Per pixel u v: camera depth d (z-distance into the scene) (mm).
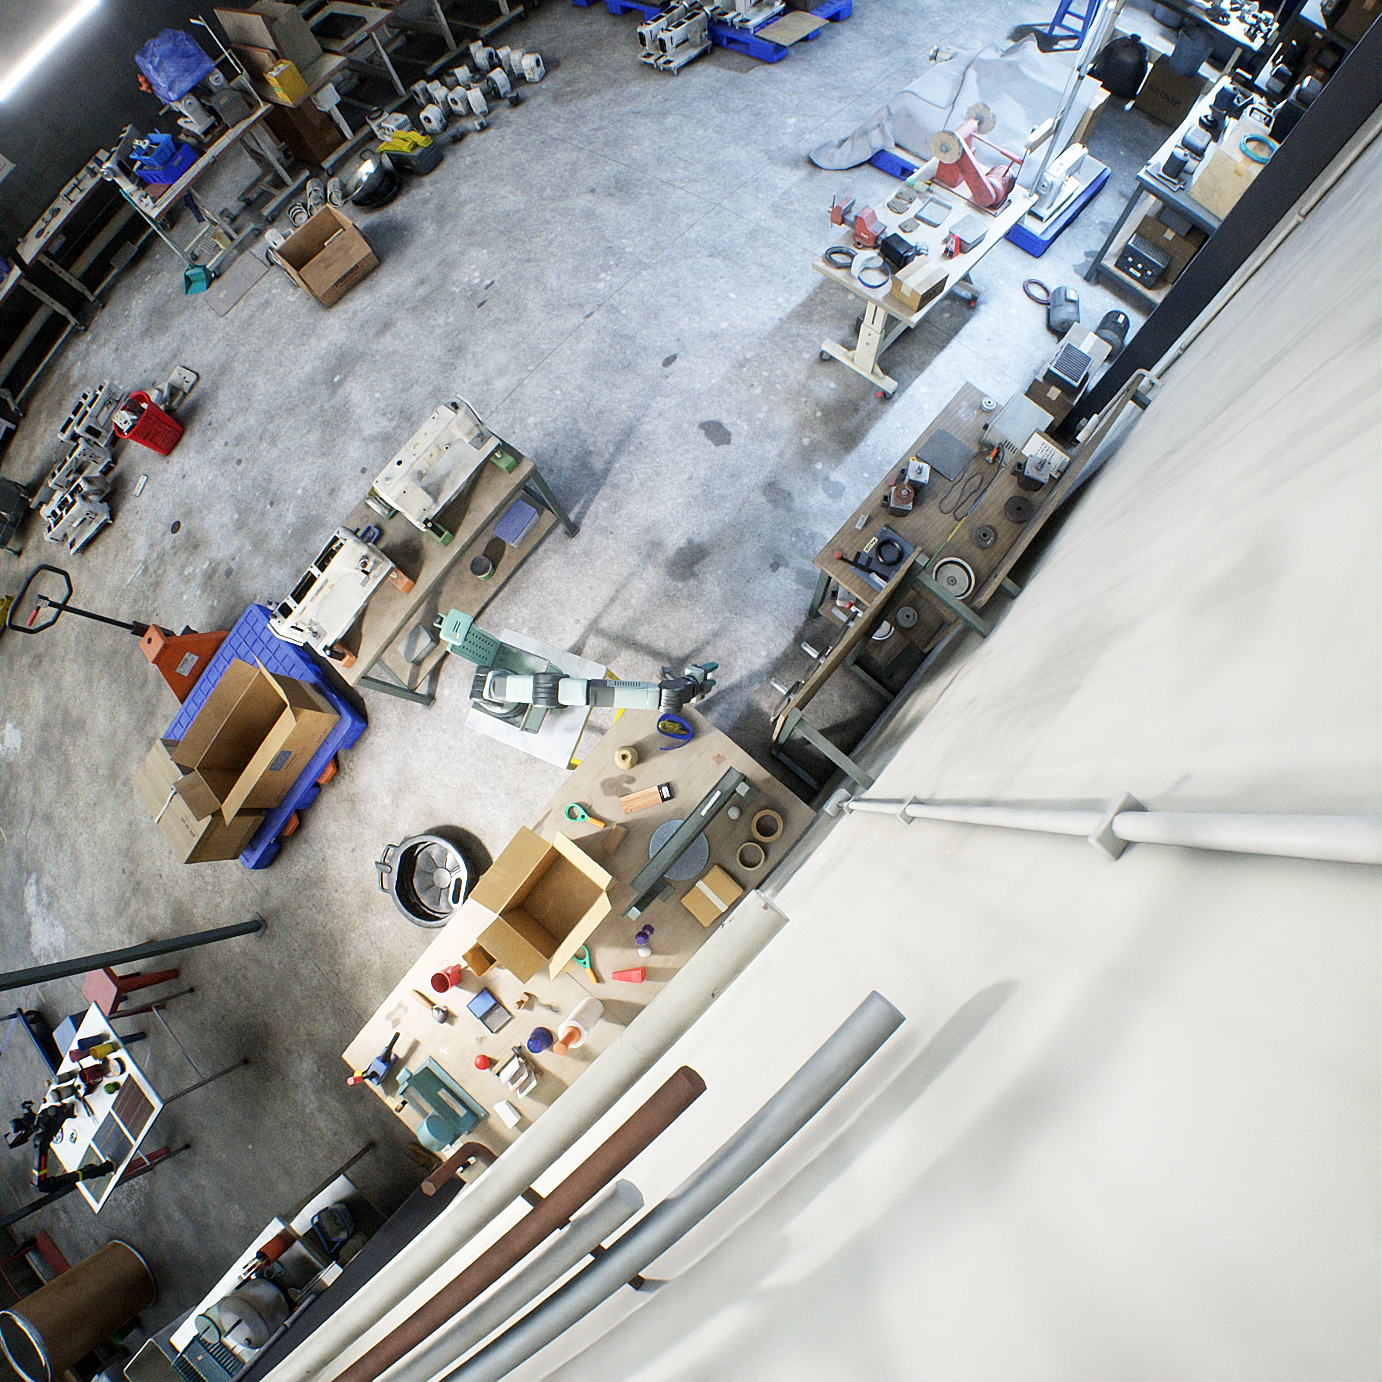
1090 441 1698
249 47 2733
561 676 1643
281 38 2714
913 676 2754
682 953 2079
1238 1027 192
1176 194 2146
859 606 2746
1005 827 579
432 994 2159
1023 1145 254
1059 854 448
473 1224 433
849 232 2332
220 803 2597
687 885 2102
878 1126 382
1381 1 1454
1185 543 617
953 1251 233
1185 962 246
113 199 3568
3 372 3744
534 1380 421
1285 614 340
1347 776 214
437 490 2301
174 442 3559
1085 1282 166
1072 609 935
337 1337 429
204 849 2647
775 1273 328
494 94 3625
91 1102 2354
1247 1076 172
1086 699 620
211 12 3131
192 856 2587
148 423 3278
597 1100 433
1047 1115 256
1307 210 957
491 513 2426
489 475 2440
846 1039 422
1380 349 374
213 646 3146
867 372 2905
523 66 3490
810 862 1545
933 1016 441
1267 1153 144
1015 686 953
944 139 2009
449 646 1802
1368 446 330
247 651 3119
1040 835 504
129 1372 2065
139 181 2986
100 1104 2346
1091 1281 164
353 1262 1687
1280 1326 101
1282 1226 122
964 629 2213
